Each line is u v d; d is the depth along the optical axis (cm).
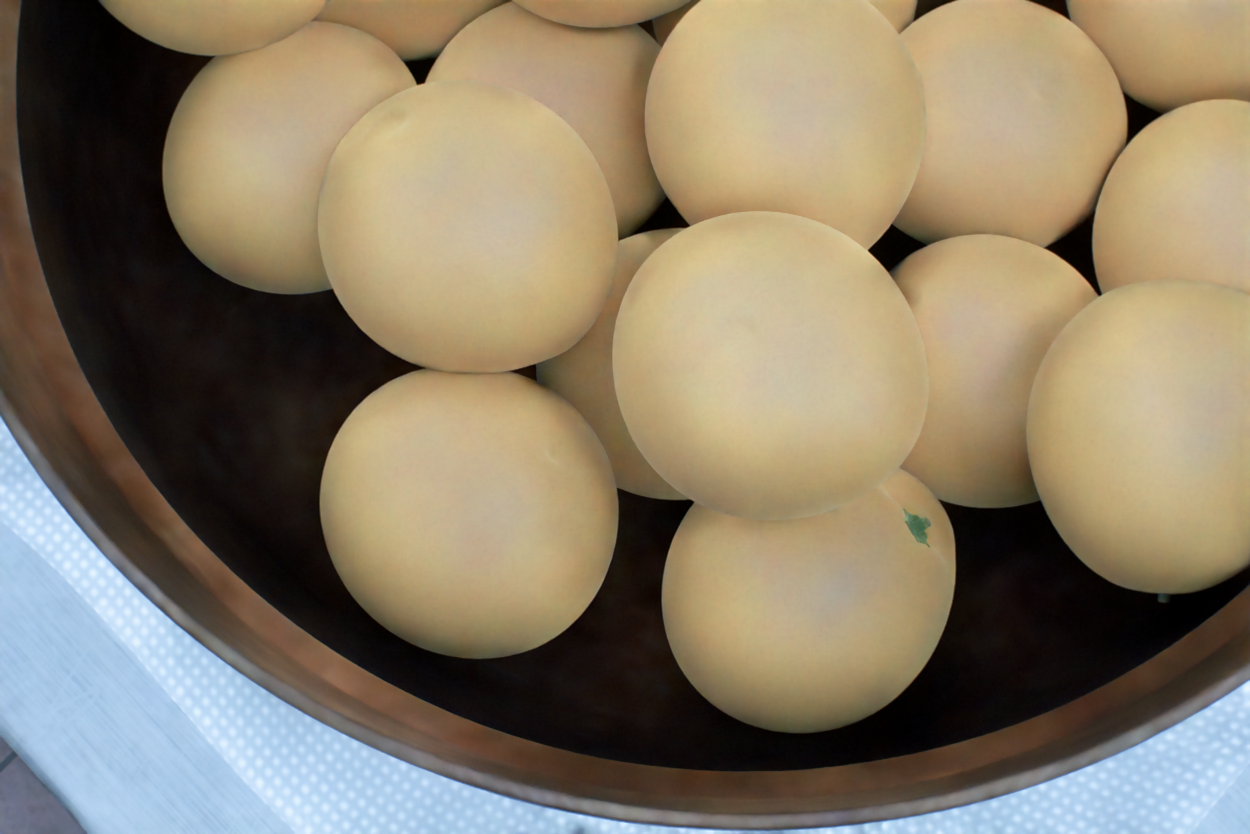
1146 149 38.8
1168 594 35.7
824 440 33.8
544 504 36.4
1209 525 33.7
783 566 36.4
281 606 38.5
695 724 39.8
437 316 35.9
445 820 45.1
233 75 39.3
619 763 34.0
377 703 34.0
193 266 42.5
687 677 38.4
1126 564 34.7
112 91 41.9
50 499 47.0
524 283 35.8
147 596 31.6
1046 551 41.3
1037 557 41.3
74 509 31.9
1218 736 44.9
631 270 38.9
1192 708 30.7
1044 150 39.2
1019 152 39.1
